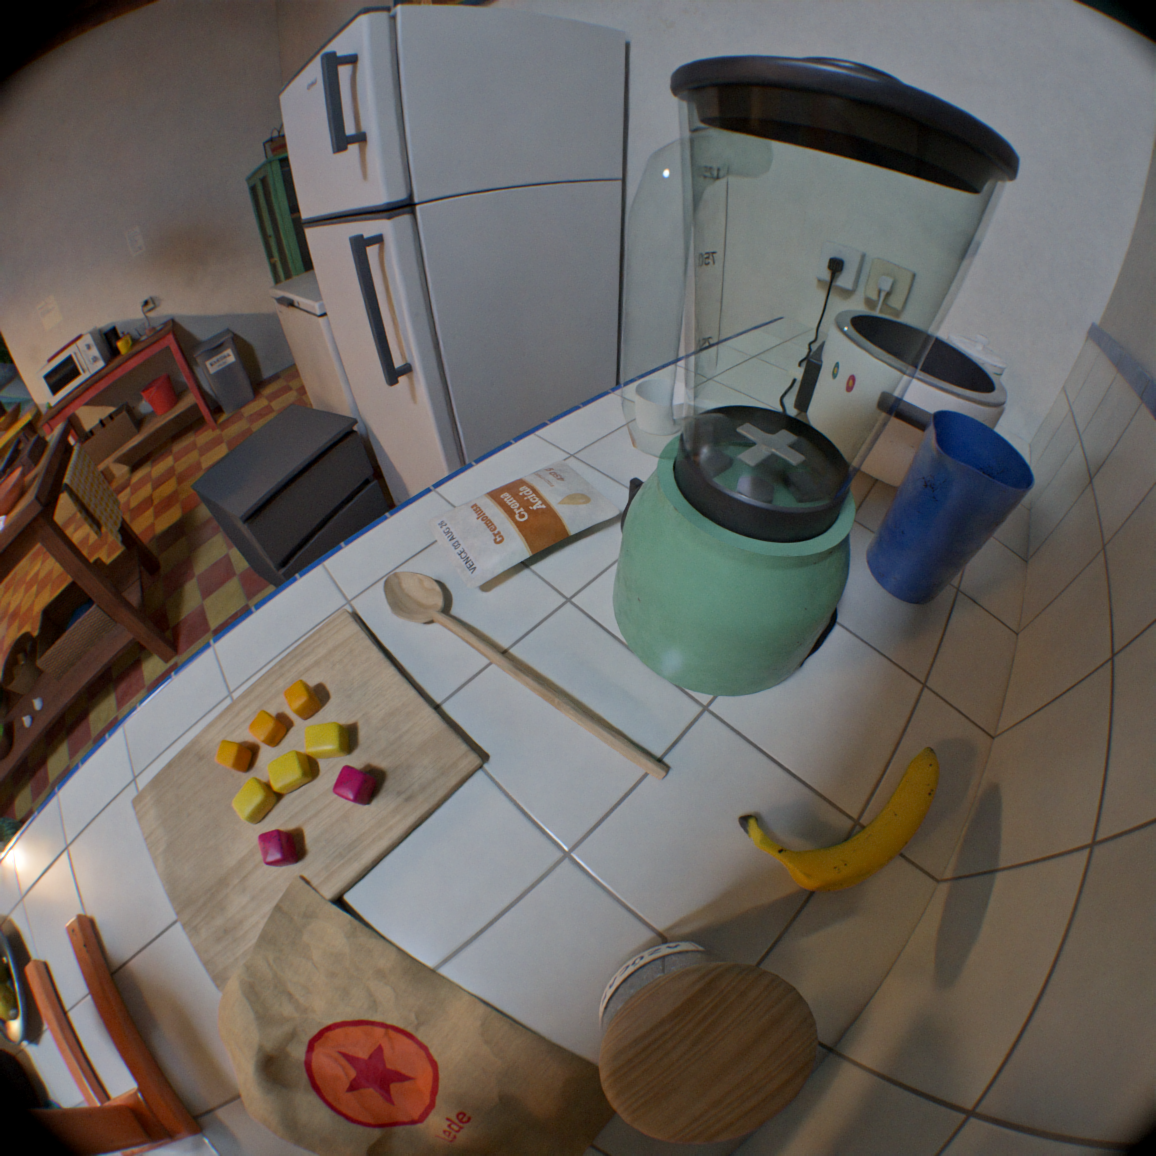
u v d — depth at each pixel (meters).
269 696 0.316
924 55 0.280
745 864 0.263
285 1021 0.153
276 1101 0.103
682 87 0.101
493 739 0.320
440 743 0.303
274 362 2.763
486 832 0.277
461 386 0.970
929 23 0.214
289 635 0.369
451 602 0.396
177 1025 0.131
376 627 0.378
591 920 0.242
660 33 0.520
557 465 0.485
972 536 0.306
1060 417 0.494
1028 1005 0.080
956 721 0.318
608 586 0.409
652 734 0.324
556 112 0.632
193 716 0.309
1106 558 0.242
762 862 0.263
